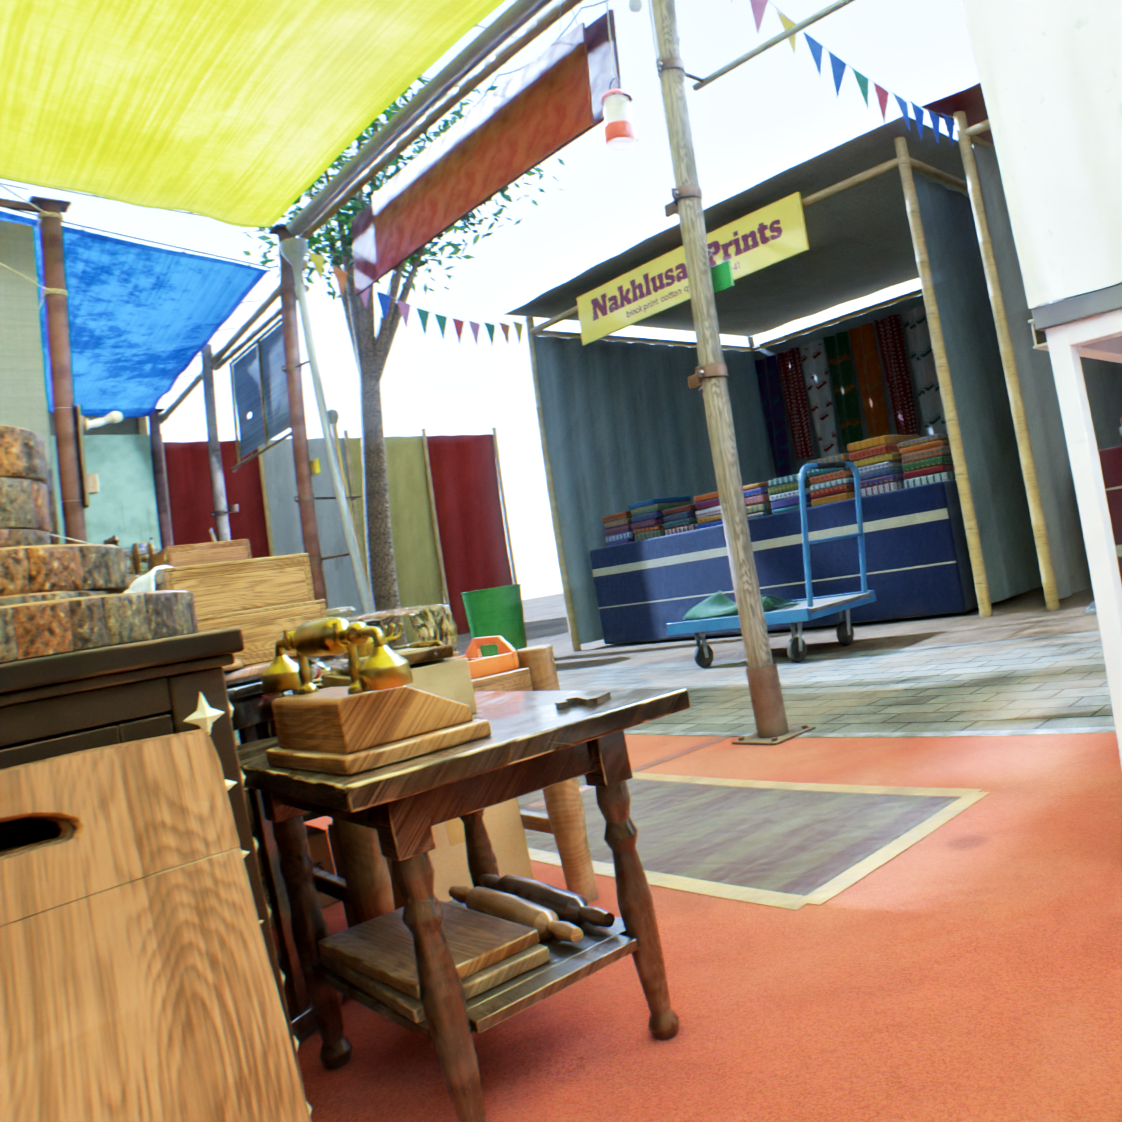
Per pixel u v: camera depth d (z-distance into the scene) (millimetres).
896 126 4992
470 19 3295
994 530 5213
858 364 8409
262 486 11282
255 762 872
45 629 588
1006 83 1264
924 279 4991
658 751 2699
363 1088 915
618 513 6985
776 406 8981
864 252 6839
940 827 1623
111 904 548
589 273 6525
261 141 3733
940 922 1210
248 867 675
